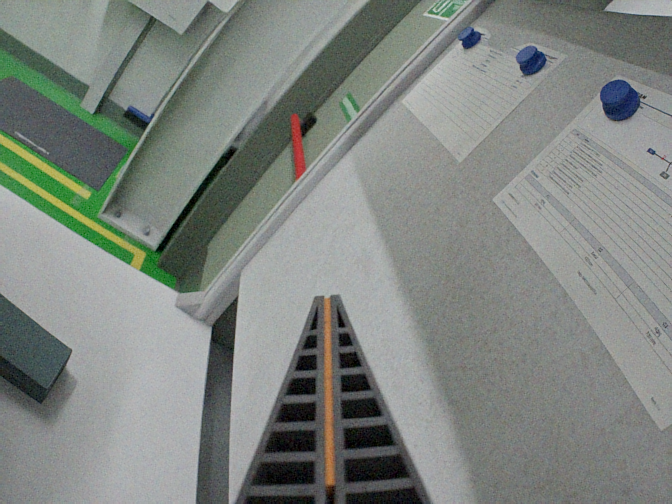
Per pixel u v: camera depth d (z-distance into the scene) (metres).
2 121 1.757
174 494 0.467
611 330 0.188
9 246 0.520
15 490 0.333
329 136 1.376
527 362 0.222
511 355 0.233
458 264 0.308
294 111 1.678
